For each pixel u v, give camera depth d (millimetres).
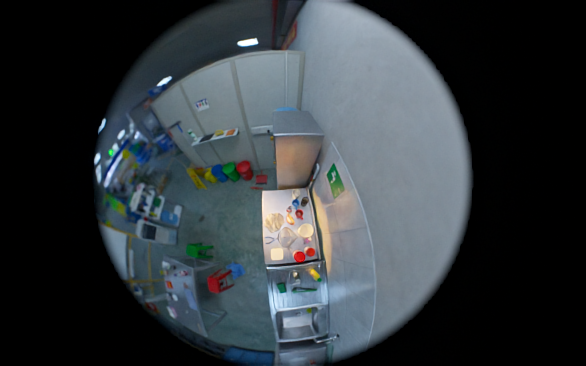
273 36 1004
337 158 551
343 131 458
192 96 751
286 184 1120
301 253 669
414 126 105
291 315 519
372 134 275
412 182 141
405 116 123
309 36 343
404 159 163
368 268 245
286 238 756
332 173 630
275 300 539
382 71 116
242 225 1655
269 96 1021
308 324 413
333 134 565
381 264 195
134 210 492
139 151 2202
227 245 1441
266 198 1101
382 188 259
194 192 1980
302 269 718
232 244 1460
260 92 961
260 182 2124
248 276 1174
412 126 112
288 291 596
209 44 753
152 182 2131
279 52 556
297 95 1030
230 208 1818
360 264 301
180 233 1418
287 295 570
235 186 2079
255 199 1928
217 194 1971
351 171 443
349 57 201
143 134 1820
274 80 848
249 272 1215
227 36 707
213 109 1015
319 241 898
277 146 652
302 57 606
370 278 211
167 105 661
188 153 1552
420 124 85
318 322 344
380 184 269
